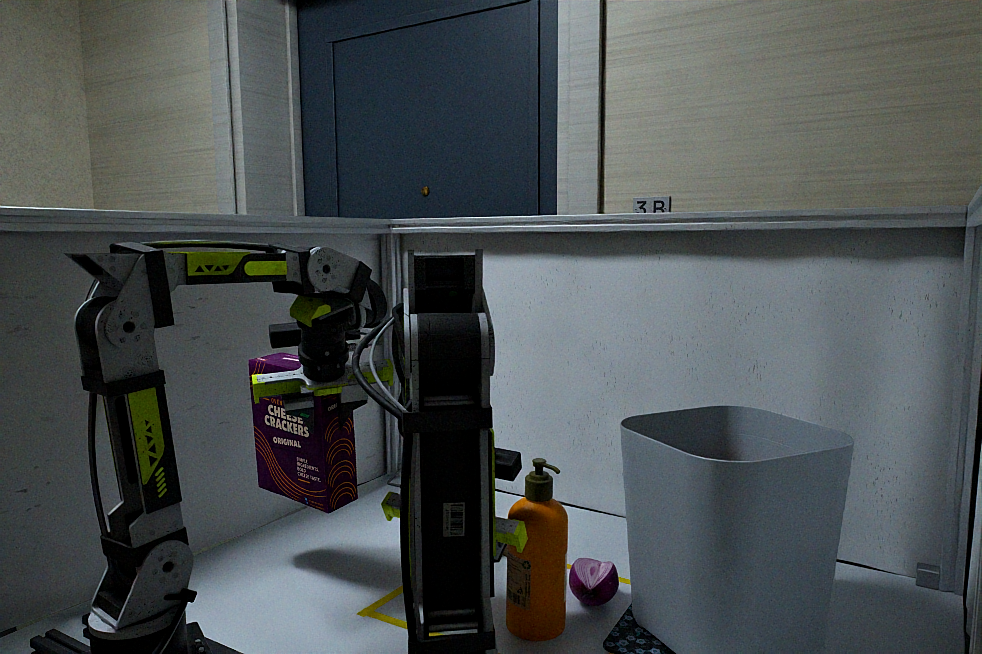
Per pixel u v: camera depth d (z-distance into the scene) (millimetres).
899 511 1118
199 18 1973
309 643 941
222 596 1067
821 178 1174
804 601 874
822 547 869
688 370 1270
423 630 553
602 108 1371
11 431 967
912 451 1100
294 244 1361
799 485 833
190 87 2026
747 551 820
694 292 1249
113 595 781
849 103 1141
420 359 539
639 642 933
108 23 2206
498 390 1487
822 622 897
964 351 1023
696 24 1255
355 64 1952
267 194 2017
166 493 774
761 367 1210
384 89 1907
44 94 2218
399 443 1615
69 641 894
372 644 938
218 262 796
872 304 1113
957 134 1069
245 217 1216
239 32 1909
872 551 1149
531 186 1690
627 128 1344
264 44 1977
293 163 2075
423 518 586
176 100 2067
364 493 1495
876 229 1098
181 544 790
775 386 1200
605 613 1012
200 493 1223
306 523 1339
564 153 1425
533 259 1406
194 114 2030
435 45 1803
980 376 1017
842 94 1145
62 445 1017
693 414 1050
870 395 1129
